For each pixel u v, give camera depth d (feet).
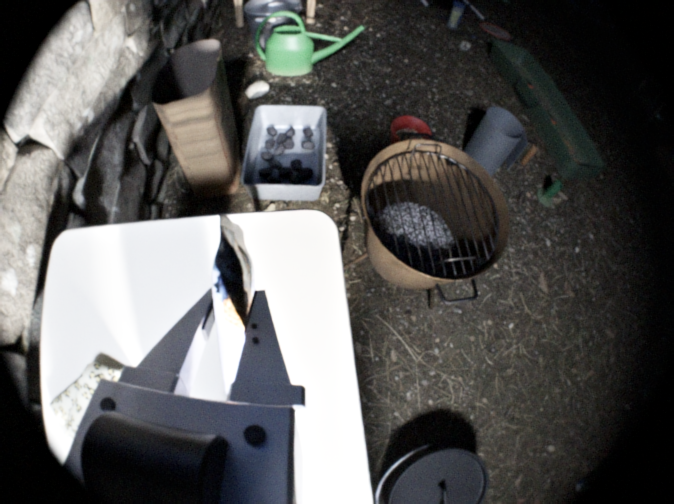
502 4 7.427
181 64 2.428
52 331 0.851
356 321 2.846
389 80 4.343
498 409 2.562
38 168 1.126
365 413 2.498
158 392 0.262
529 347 2.859
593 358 2.828
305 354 0.974
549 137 3.999
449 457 1.891
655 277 3.465
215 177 2.880
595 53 7.639
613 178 4.253
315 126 3.692
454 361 2.758
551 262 3.326
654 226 3.999
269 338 0.416
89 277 0.975
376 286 3.003
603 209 3.872
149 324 0.945
